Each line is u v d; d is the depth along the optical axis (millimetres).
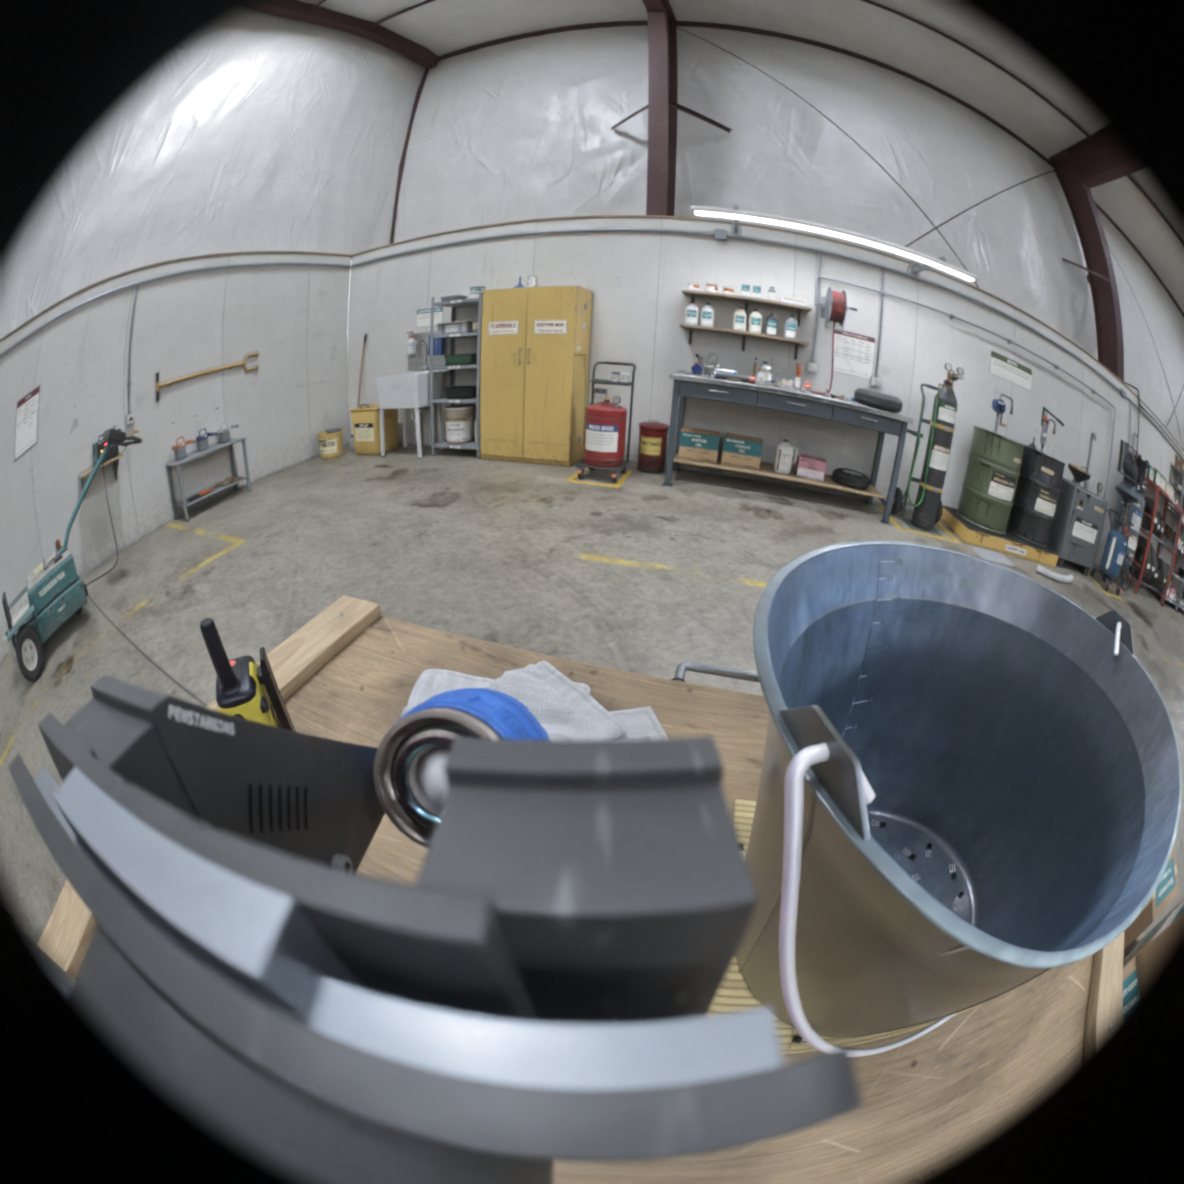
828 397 3407
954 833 291
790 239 3275
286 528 2819
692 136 3516
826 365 3719
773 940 175
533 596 2193
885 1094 87
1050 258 2530
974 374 3249
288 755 74
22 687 727
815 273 3362
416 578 2284
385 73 2665
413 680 507
